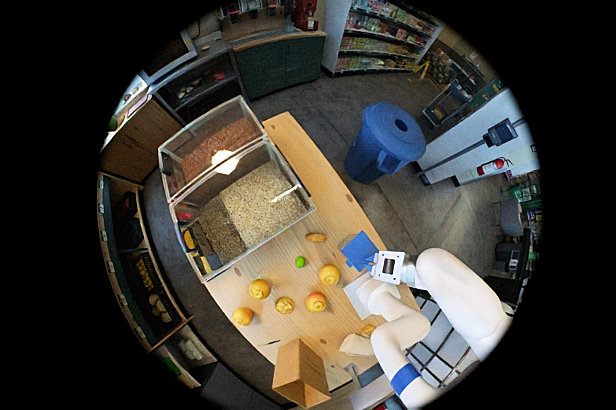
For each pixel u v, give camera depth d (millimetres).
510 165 798
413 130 806
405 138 772
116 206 744
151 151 894
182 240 221
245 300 414
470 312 87
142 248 800
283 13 725
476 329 71
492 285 1310
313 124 1544
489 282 1411
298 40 929
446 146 1068
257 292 363
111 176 569
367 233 524
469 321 82
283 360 315
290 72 1325
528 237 1078
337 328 439
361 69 1795
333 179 542
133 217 818
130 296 438
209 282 403
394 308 299
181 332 790
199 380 495
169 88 773
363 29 1108
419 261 191
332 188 535
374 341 212
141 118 567
